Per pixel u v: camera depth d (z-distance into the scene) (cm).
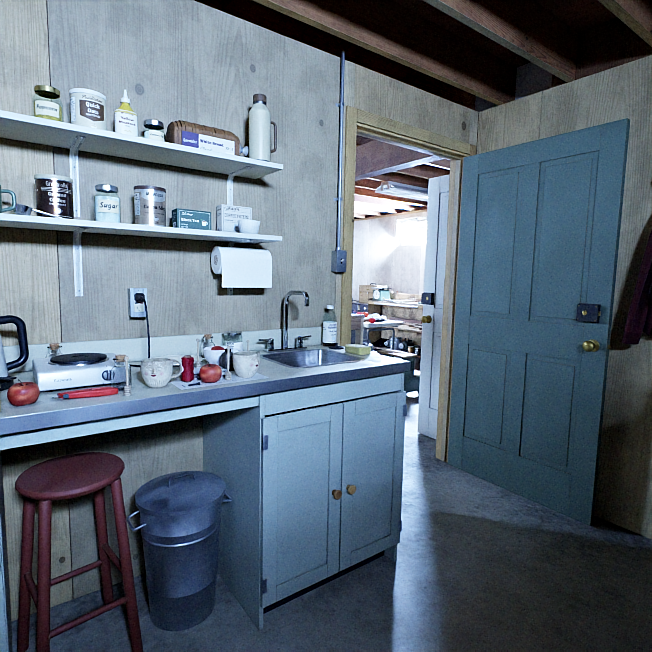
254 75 188.9
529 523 226.8
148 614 161.1
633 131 212.2
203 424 189.5
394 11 208.0
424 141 251.9
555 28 216.9
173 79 169.7
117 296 165.7
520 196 245.9
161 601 152.0
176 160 164.3
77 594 167.8
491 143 273.2
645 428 214.0
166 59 167.5
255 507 152.2
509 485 258.9
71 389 128.2
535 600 172.3
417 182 514.3
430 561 194.6
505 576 185.8
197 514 149.2
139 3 160.2
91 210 157.8
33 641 148.3
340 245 225.2
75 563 166.3
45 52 145.4
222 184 185.3
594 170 214.8
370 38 201.3
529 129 253.4
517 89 269.3
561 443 233.5
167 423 181.7
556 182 229.3
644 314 204.0
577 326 224.0
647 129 207.7
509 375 256.3
